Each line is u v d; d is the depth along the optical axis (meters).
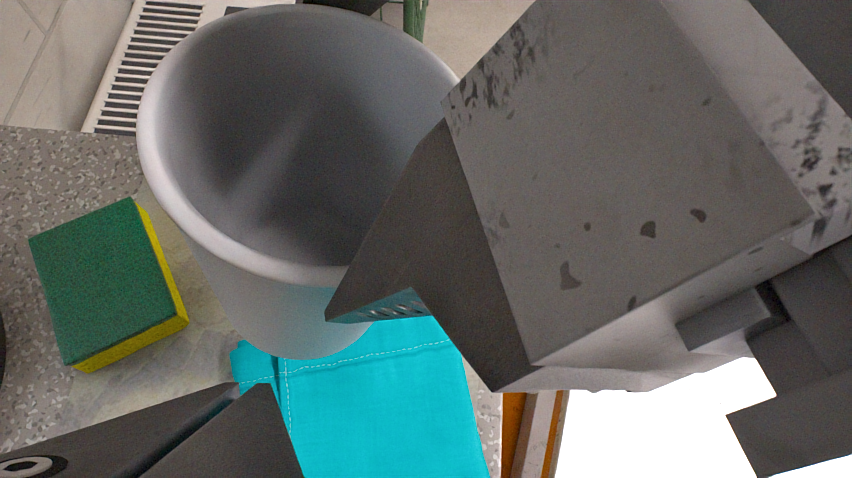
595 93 0.054
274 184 0.195
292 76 0.159
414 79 0.153
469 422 0.276
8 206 0.334
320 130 0.179
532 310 0.055
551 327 0.053
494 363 0.061
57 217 0.332
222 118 0.153
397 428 0.273
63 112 0.821
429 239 0.075
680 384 0.409
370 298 0.094
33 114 0.761
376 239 0.093
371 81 0.161
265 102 0.162
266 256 0.109
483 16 1.640
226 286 0.133
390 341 0.288
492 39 1.603
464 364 0.301
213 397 0.088
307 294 0.119
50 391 0.290
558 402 0.432
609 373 0.065
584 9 0.057
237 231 0.196
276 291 0.120
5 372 0.293
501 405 0.294
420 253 0.078
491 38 1.605
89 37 0.866
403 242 0.083
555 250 0.054
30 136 0.355
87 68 0.868
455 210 0.071
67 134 0.357
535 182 0.058
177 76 0.127
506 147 0.062
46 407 0.287
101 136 0.357
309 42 0.151
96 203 0.337
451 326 0.069
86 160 0.349
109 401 0.287
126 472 0.060
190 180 0.143
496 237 0.061
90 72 0.876
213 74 0.140
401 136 0.169
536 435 0.847
